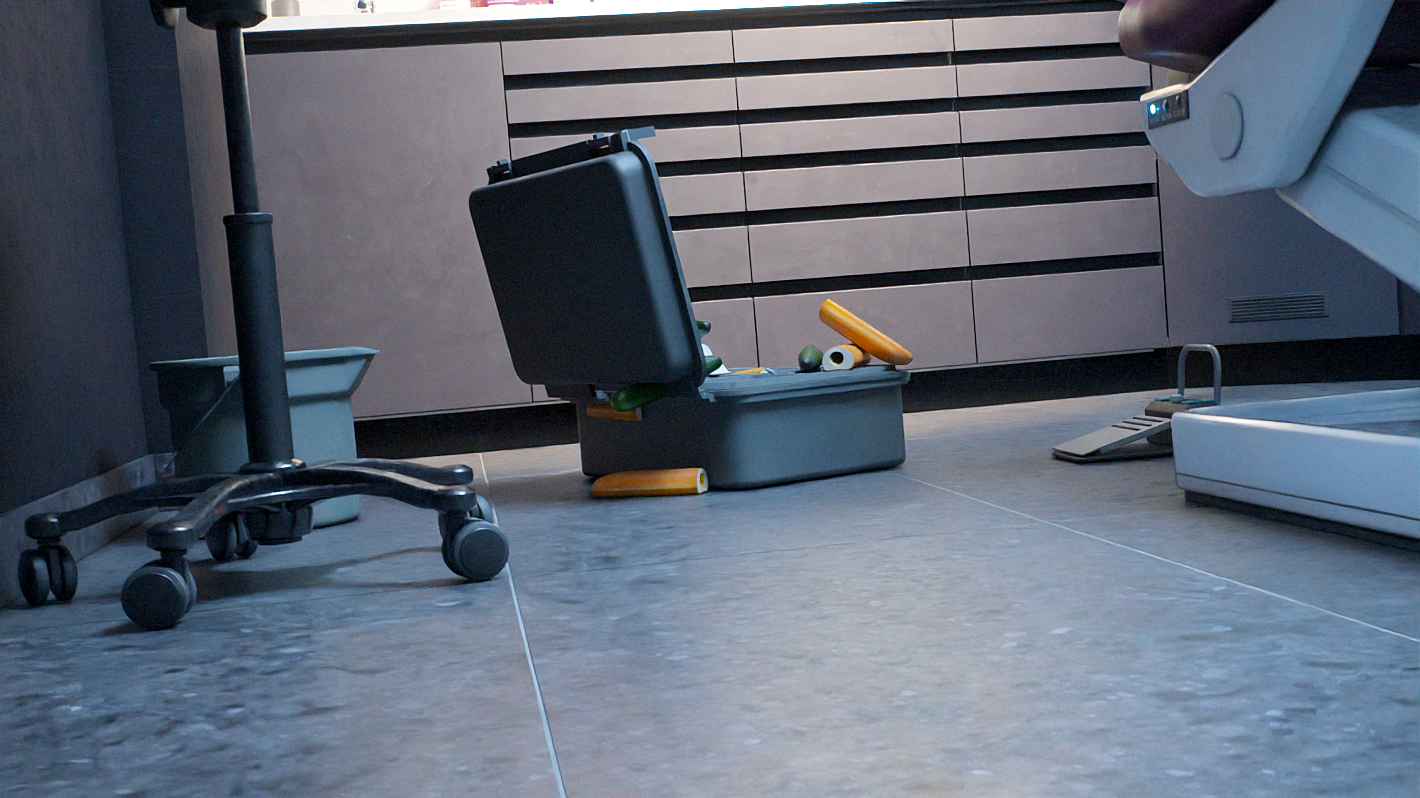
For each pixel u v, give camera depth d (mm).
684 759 982
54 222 2274
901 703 1076
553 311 2547
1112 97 3762
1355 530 1572
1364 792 822
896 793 882
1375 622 1205
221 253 3088
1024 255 3711
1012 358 3718
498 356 3519
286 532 1821
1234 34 1821
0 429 1911
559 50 3510
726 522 2064
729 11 3571
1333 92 1638
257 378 1818
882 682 1139
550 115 3514
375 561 1961
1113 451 2463
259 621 1598
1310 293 3582
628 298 2349
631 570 1733
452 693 1212
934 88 3656
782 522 2022
